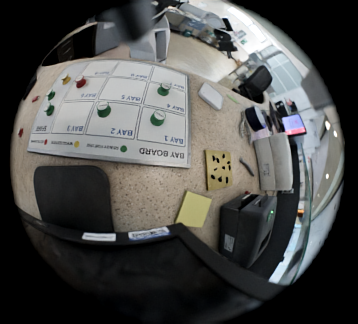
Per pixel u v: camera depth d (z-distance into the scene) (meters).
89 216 0.124
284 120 0.756
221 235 0.243
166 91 0.213
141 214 0.180
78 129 0.135
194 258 0.068
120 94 0.176
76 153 0.131
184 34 1.626
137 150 0.184
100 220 0.132
